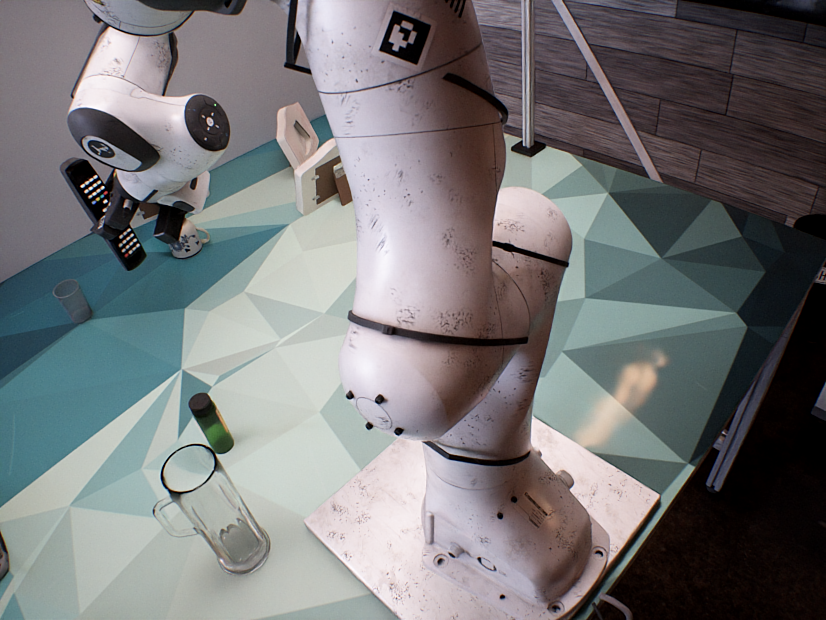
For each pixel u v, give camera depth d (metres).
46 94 1.137
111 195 0.803
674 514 1.502
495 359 0.409
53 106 1.157
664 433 0.756
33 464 0.823
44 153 1.182
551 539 0.573
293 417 0.849
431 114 0.336
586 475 0.707
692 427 0.757
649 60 2.145
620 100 2.330
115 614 0.640
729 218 1.099
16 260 1.225
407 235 0.373
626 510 0.665
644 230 1.098
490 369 0.406
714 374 0.820
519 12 2.445
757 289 0.942
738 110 1.996
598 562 0.614
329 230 1.215
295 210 1.292
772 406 1.717
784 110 1.875
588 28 2.256
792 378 1.786
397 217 0.371
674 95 2.148
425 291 0.377
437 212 0.365
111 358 0.987
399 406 0.380
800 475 1.529
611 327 0.916
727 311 0.912
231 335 1.000
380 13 0.305
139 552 0.702
